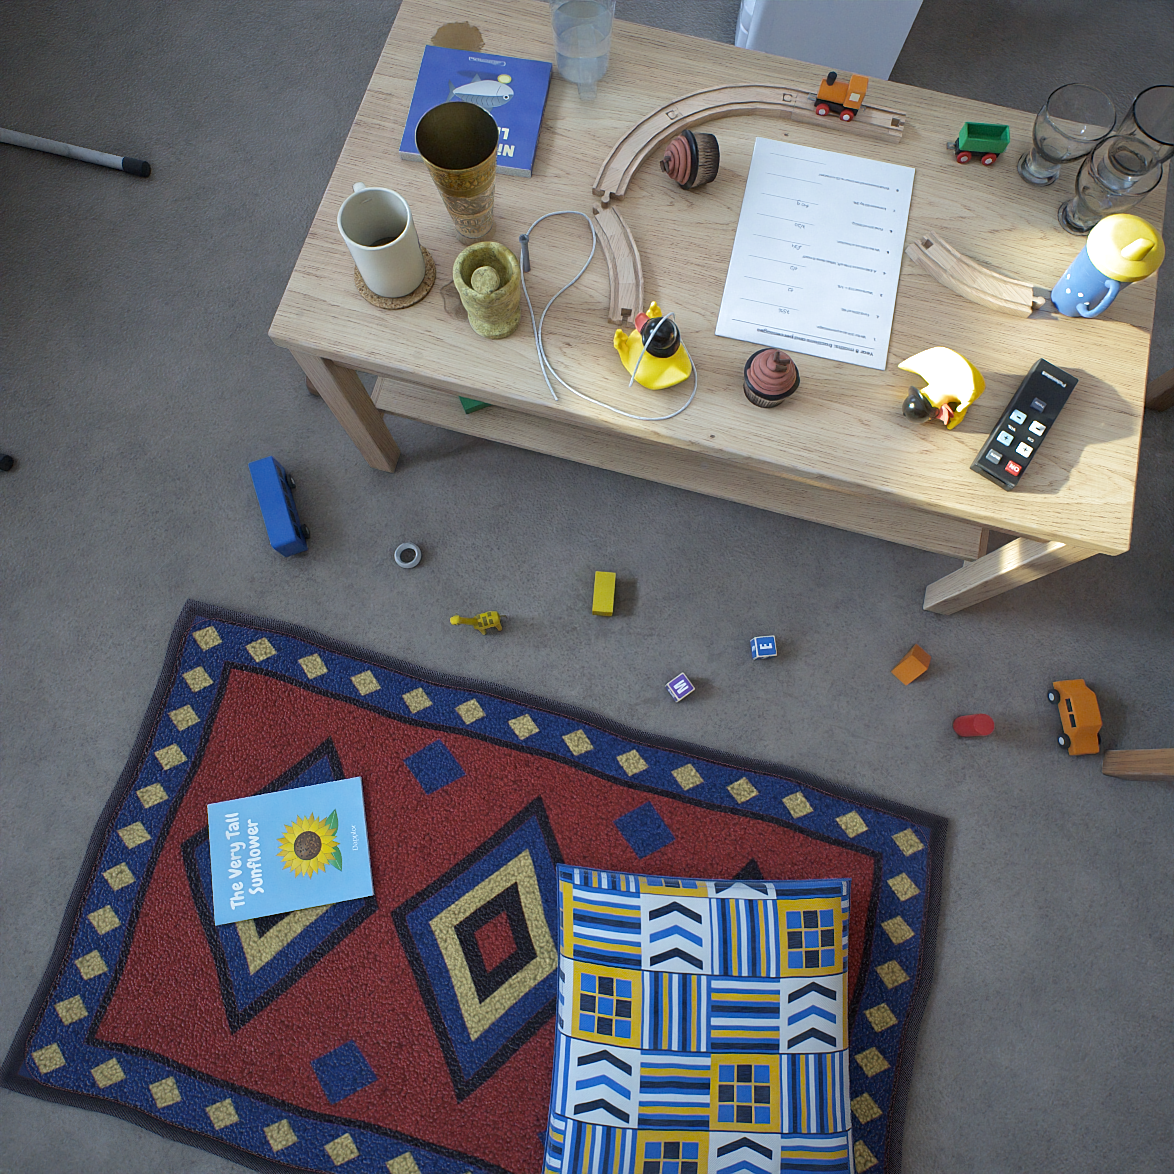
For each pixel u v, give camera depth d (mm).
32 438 1361
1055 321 952
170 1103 1116
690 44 1041
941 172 1000
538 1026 1152
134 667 1271
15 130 1509
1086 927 1203
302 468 1357
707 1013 1045
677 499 1355
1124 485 903
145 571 1309
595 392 919
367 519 1337
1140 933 1202
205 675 1260
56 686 1262
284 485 1303
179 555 1316
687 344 936
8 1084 1118
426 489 1352
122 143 1506
